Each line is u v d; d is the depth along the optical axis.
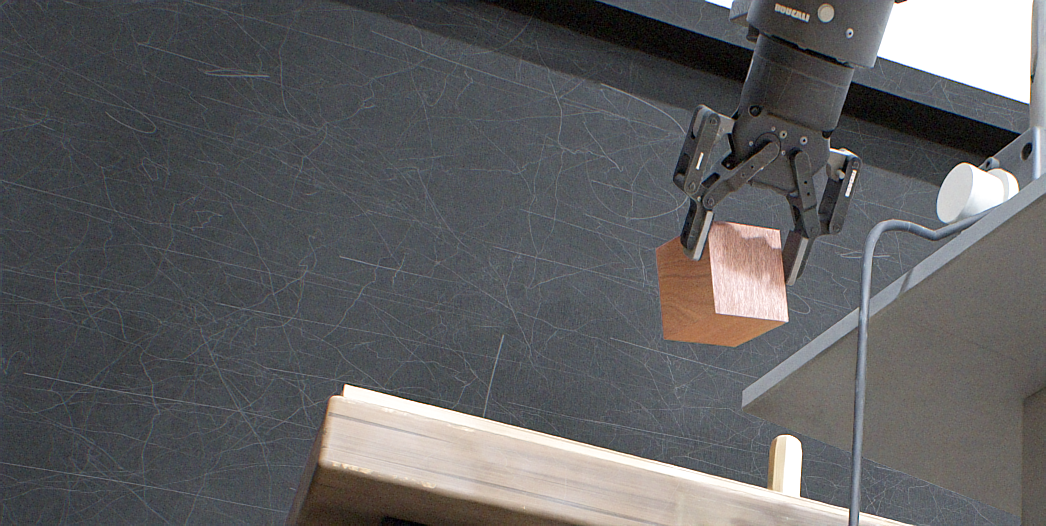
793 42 1.332
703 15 1.861
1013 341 0.832
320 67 1.728
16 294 1.549
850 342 0.843
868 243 0.774
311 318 1.636
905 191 1.927
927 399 0.885
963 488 0.966
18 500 1.490
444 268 1.701
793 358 0.876
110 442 1.533
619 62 1.853
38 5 1.648
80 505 1.506
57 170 1.600
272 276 1.637
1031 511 0.848
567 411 1.695
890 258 1.890
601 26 1.853
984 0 2.020
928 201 1.934
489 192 1.746
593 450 1.336
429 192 1.723
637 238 1.788
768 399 0.895
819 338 0.860
